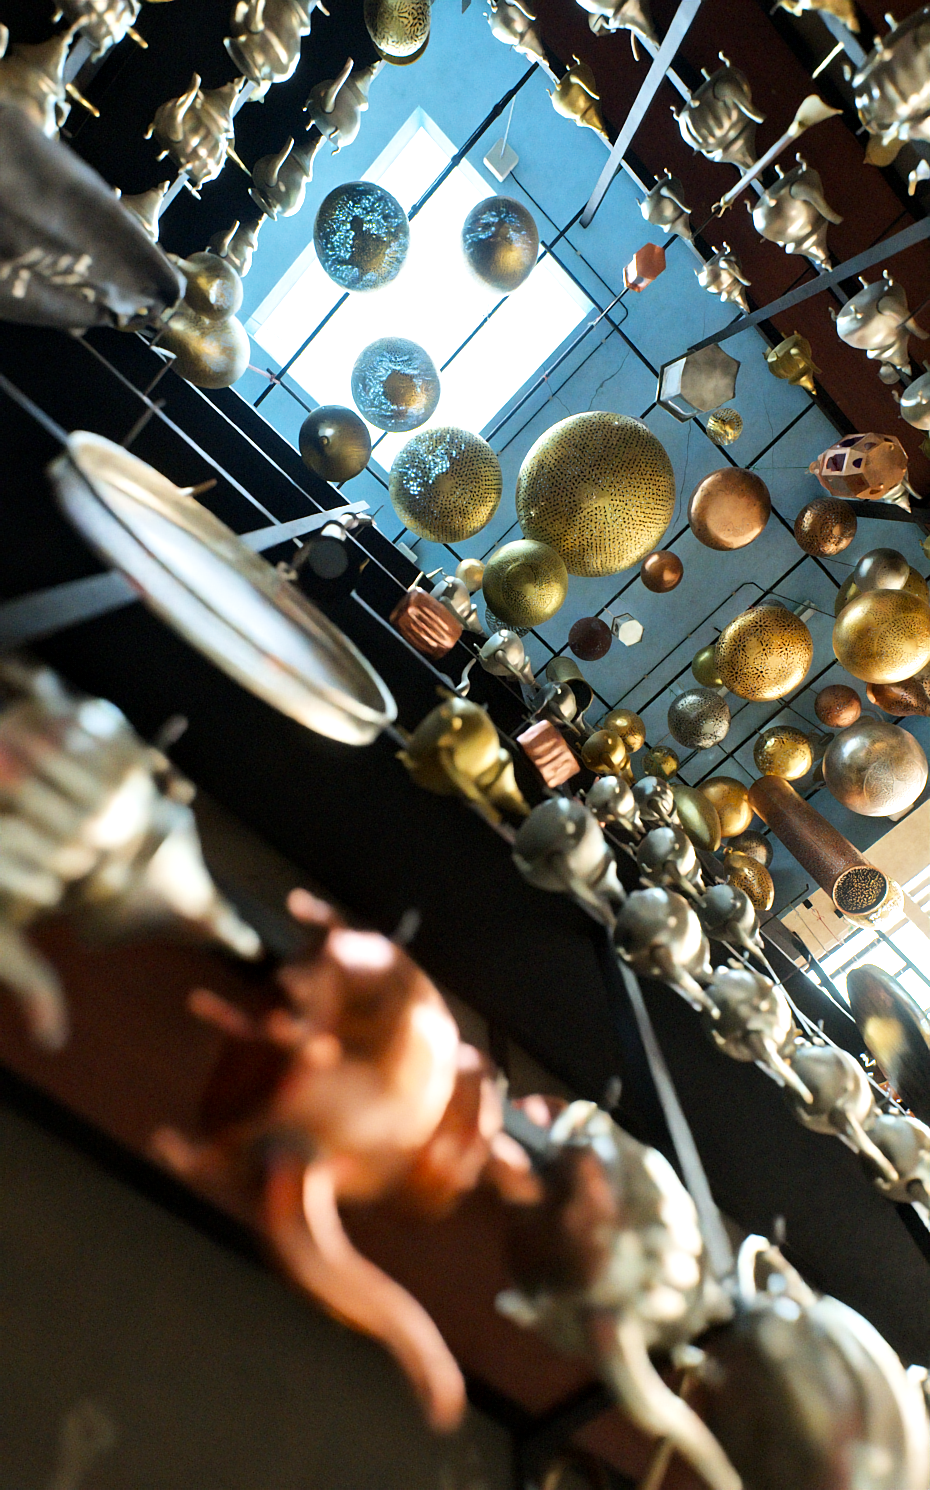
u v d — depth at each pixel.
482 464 2.207
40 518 0.856
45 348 1.211
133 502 0.699
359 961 0.351
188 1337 0.489
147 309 1.035
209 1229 0.539
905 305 1.480
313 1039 0.306
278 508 1.734
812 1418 0.423
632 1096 1.120
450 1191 0.351
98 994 0.481
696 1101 1.124
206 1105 0.347
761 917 2.612
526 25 1.738
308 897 0.967
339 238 1.699
